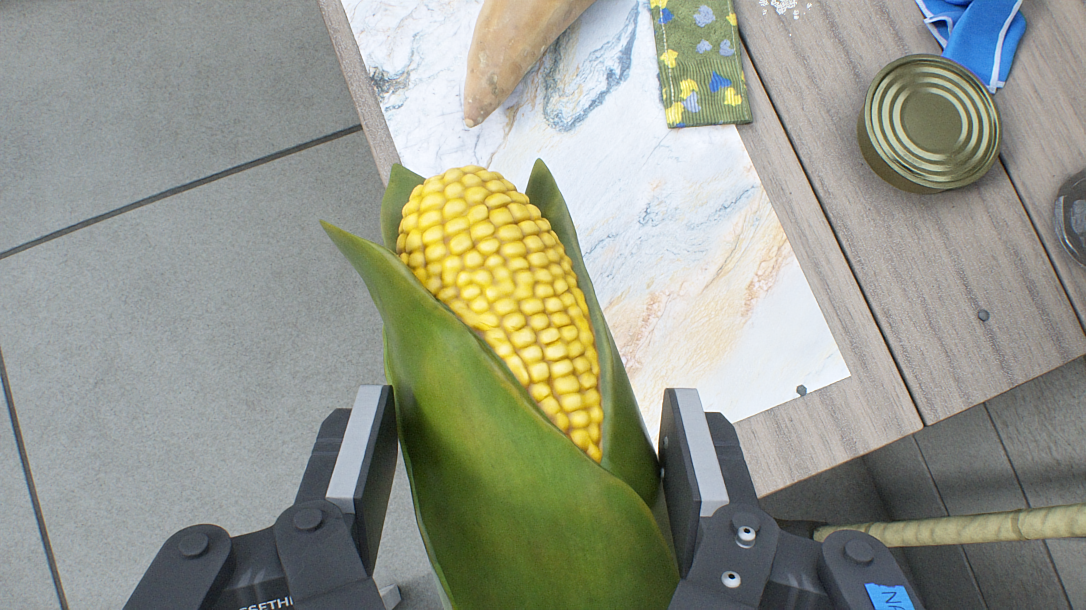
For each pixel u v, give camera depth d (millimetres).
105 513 1267
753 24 565
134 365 1318
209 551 138
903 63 530
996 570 1022
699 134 545
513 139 541
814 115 551
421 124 541
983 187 544
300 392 1316
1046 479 862
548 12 513
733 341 515
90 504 1269
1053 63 566
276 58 1441
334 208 1384
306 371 1324
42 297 1338
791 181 541
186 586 132
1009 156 549
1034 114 557
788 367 513
